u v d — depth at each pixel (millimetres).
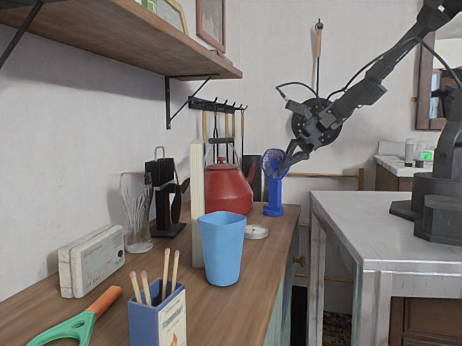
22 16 406
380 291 441
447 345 1070
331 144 1579
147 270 525
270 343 456
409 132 1478
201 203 522
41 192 509
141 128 782
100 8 380
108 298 415
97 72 625
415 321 1087
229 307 417
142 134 787
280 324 569
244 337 357
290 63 1586
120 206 710
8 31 448
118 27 453
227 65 788
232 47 1514
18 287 475
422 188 631
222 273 461
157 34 488
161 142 881
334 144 1575
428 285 436
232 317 395
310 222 907
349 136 1551
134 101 750
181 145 1005
